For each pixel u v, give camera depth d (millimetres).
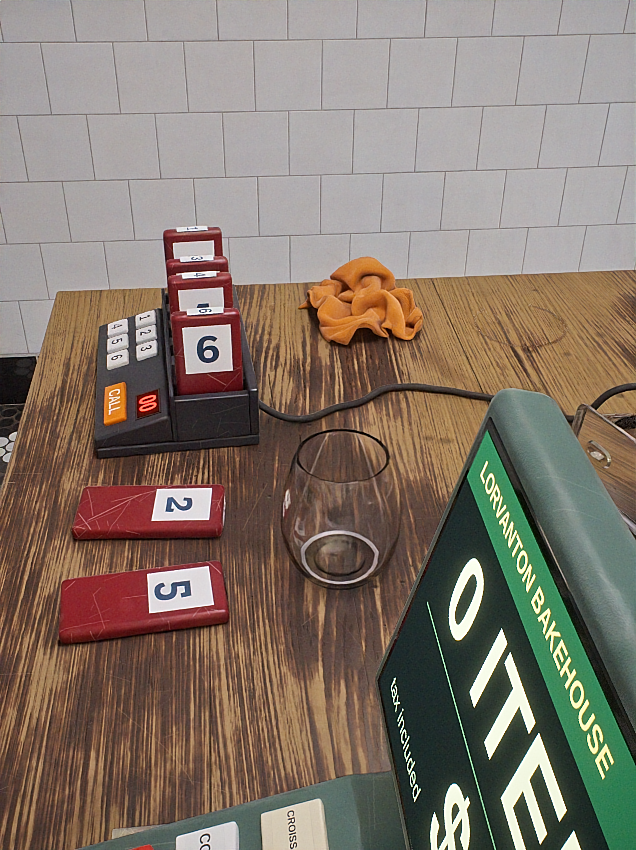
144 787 557
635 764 239
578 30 2155
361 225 2371
